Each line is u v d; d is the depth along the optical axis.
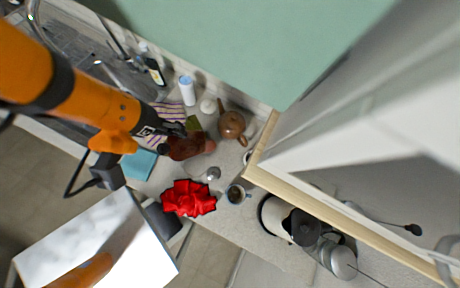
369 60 0.105
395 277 0.396
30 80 0.133
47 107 0.153
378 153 0.096
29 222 1.204
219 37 0.142
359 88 0.098
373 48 0.108
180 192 0.614
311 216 0.458
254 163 0.286
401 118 0.069
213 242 1.359
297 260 0.615
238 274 1.218
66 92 0.157
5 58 0.116
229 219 0.621
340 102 0.112
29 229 1.191
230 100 0.779
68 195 0.196
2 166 1.287
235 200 0.642
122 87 0.915
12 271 1.047
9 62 0.118
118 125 0.228
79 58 0.715
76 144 0.617
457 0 0.065
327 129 0.109
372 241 0.276
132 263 0.552
